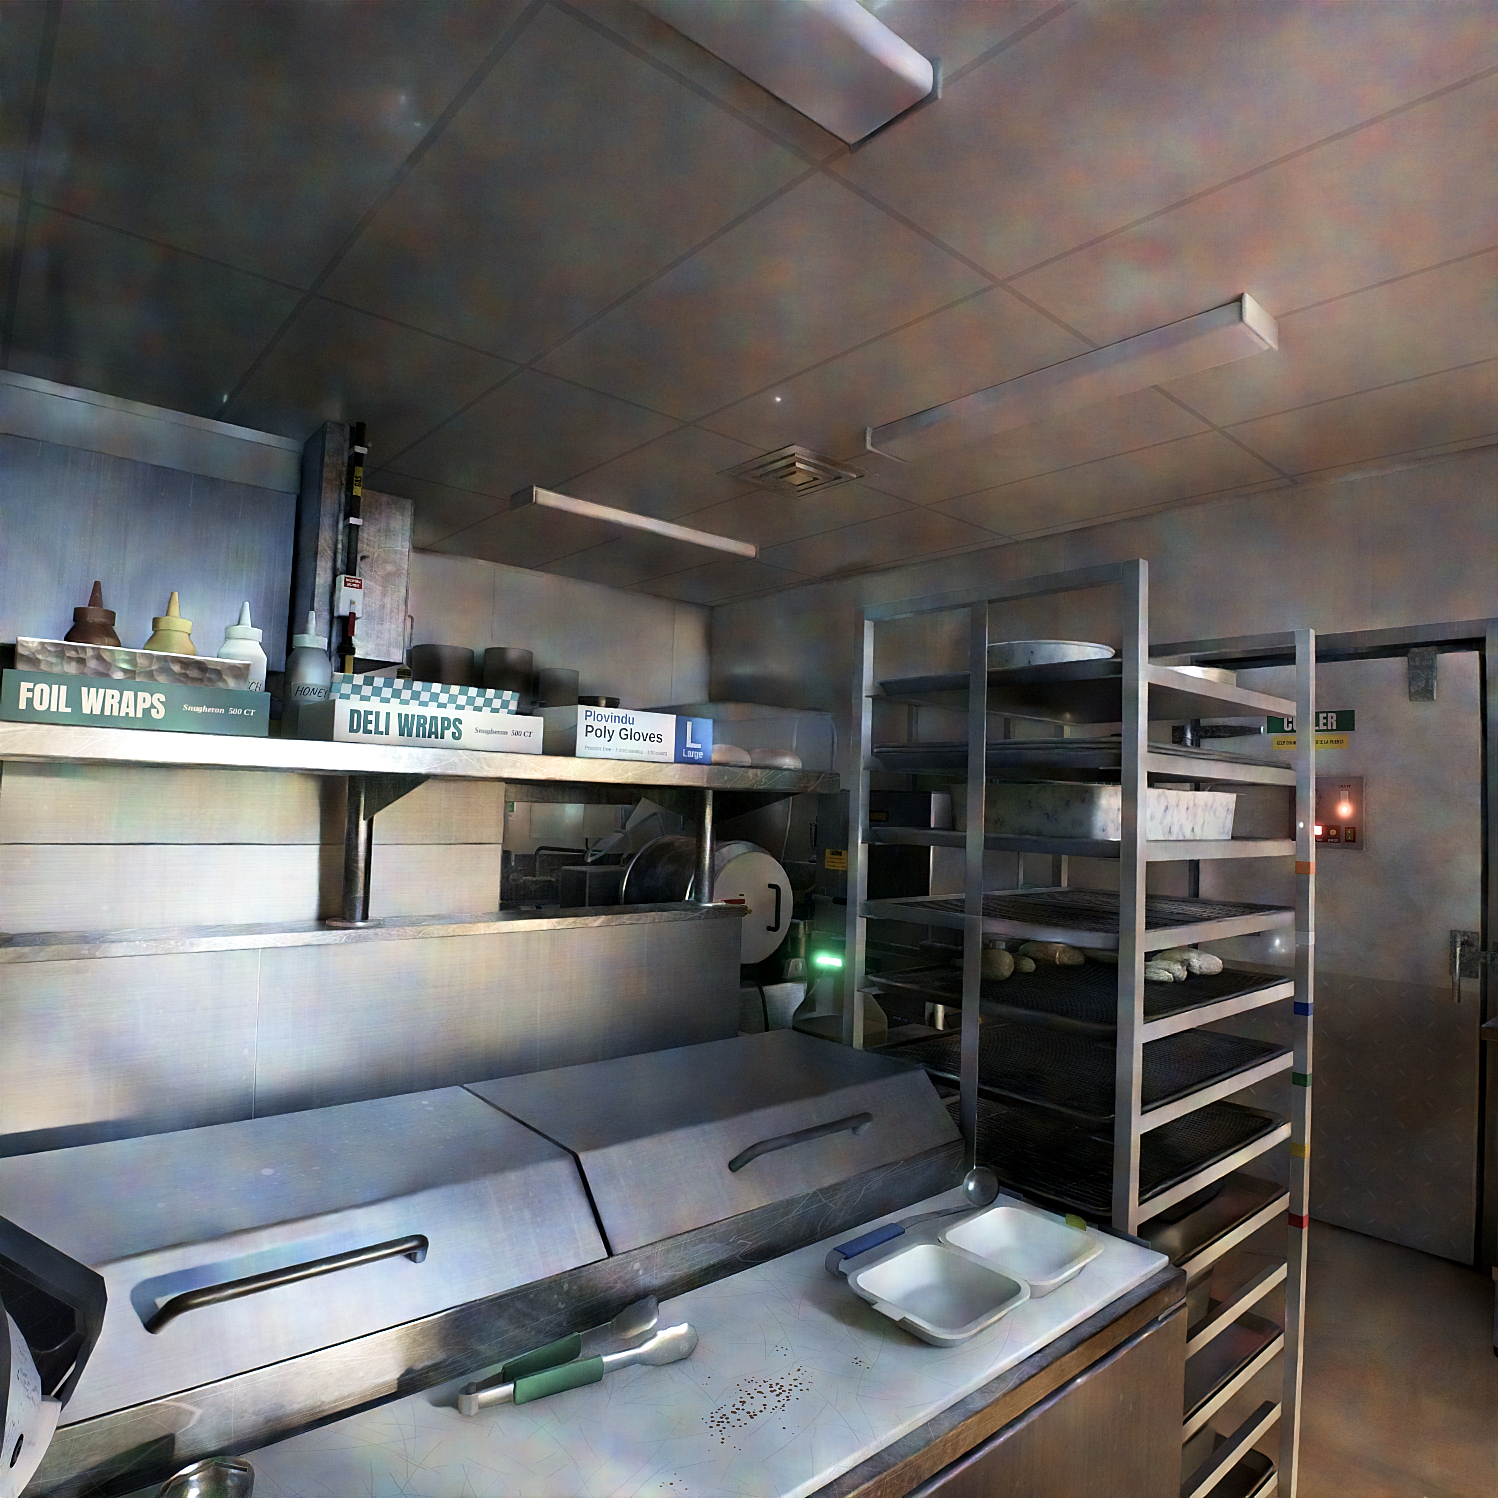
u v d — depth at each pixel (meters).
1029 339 2.494
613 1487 0.713
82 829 1.215
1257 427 2.991
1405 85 1.533
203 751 0.978
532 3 1.454
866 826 1.623
